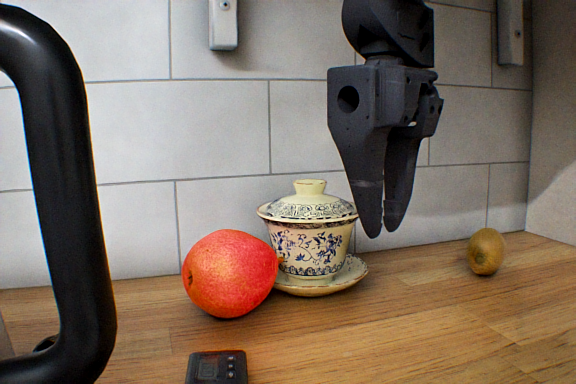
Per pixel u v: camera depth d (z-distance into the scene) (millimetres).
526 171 589
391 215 278
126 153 421
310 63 466
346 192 503
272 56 451
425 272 453
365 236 520
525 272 438
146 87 417
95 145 410
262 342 316
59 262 145
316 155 484
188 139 438
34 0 369
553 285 398
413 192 532
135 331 330
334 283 410
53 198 140
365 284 426
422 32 254
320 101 476
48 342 286
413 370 273
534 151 581
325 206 384
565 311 340
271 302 387
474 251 425
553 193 554
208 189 453
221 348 307
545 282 407
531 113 576
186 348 306
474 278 430
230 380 237
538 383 245
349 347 306
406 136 263
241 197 465
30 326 328
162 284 430
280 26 449
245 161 461
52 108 136
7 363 157
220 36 407
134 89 414
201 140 443
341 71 234
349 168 248
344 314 360
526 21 551
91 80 399
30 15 136
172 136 433
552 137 548
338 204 393
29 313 352
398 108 231
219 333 330
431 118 256
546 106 553
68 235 144
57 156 139
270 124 463
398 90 229
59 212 142
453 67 523
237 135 453
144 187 432
